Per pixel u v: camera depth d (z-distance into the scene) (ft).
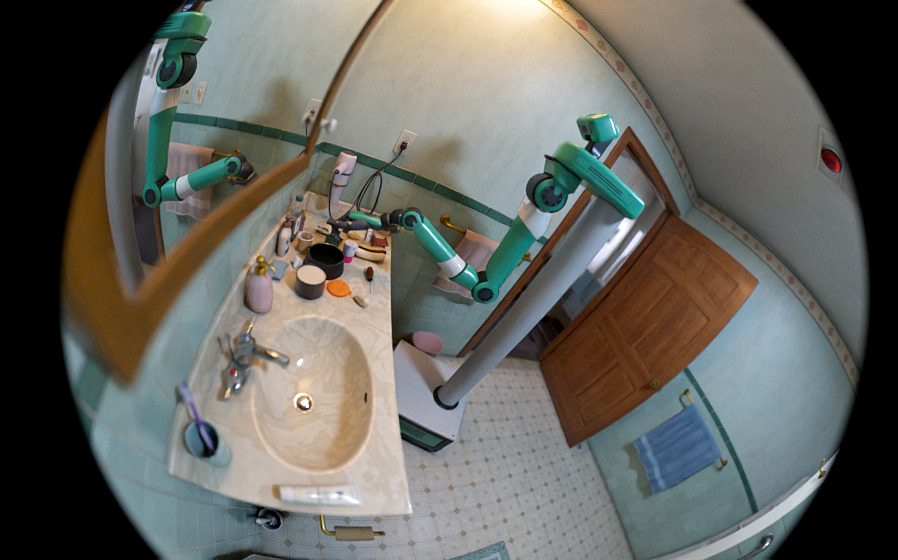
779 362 2.119
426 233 2.613
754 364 2.781
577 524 3.787
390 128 2.856
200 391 0.854
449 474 3.955
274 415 1.461
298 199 2.312
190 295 0.781
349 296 2.524
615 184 1.939
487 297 2.996
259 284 1.558
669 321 4.608
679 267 4.658
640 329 5.315
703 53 0.938
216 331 1.119
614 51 2.258
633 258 6.148
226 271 1.226
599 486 5.011
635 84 2.698
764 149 1.252
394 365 4.256
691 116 2.408
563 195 2.257
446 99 2.740
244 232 1.385
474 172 3.600
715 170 3.107
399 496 1.286
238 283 1.438
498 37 2.148
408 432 3.871
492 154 3.451
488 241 4.173
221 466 0.692
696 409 3.717
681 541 2.182
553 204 2.307
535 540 3.230
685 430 3.733
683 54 1.258
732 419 2.869
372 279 2.855
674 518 2.832
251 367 1.356
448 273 2.889
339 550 1.903
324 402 1.919
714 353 3.903
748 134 1.393
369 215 2.469
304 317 1.998
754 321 3.022
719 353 3.773
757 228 2.885
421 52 2.175
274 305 1.870
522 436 5.535
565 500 4.328
